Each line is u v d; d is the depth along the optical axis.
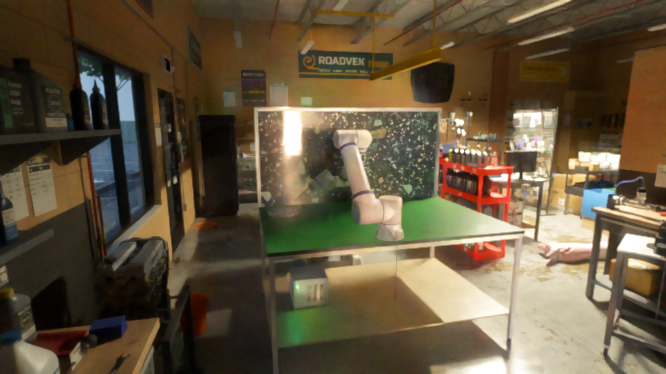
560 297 3.566
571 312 3.286
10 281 1.580
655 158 3.471
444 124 6.637
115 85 3.131
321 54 9.422
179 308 2.086
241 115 9.260
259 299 3.550
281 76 9.305
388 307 2.937
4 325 1.297
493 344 2.819
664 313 2.895
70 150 2.041
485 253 4.564
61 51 2.105
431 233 2.620
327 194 3.626
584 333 2.960
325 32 9.351
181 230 5.317
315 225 2.834
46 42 1.951
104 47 2.745
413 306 2.951
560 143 11.498
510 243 5.147
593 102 11.070
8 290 1.295
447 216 3.087
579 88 11.357
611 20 9.082
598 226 3.418
